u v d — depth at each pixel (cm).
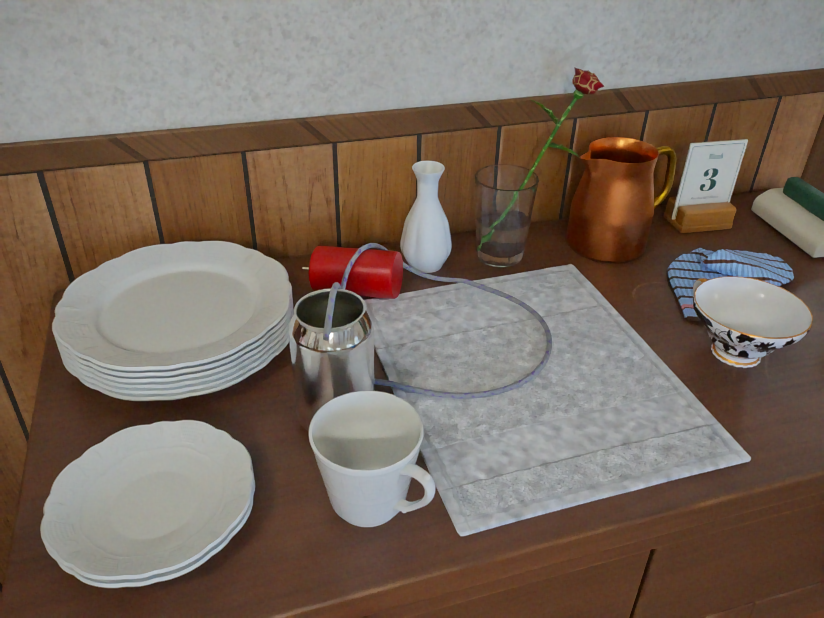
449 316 73.5
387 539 51.4
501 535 51.9
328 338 51.9
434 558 50.2
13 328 79.2
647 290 78.9
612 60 83.8
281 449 58.5
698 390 65.3
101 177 73.0
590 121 86.7
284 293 67.9
